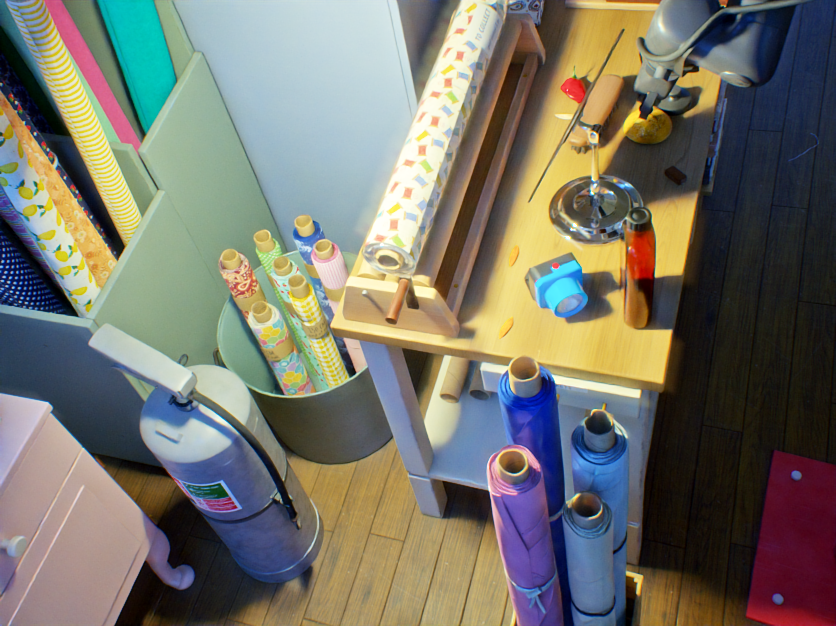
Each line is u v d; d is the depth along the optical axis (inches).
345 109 82.52
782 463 84.70
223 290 89.97
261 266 88.65
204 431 68.20
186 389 65.89
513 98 70.06
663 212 63.33
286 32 77.36
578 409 81.57
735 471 85.43
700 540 82.53
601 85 68.58
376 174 88.37
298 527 80.75
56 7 76.62
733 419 88.19
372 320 61.71
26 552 64.44
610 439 46.00
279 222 99.44
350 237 97.83
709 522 83.27
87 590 71.26
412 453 77.58
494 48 68.60
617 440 46.83
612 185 64.40
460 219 65.92
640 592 65.18
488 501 87.46
